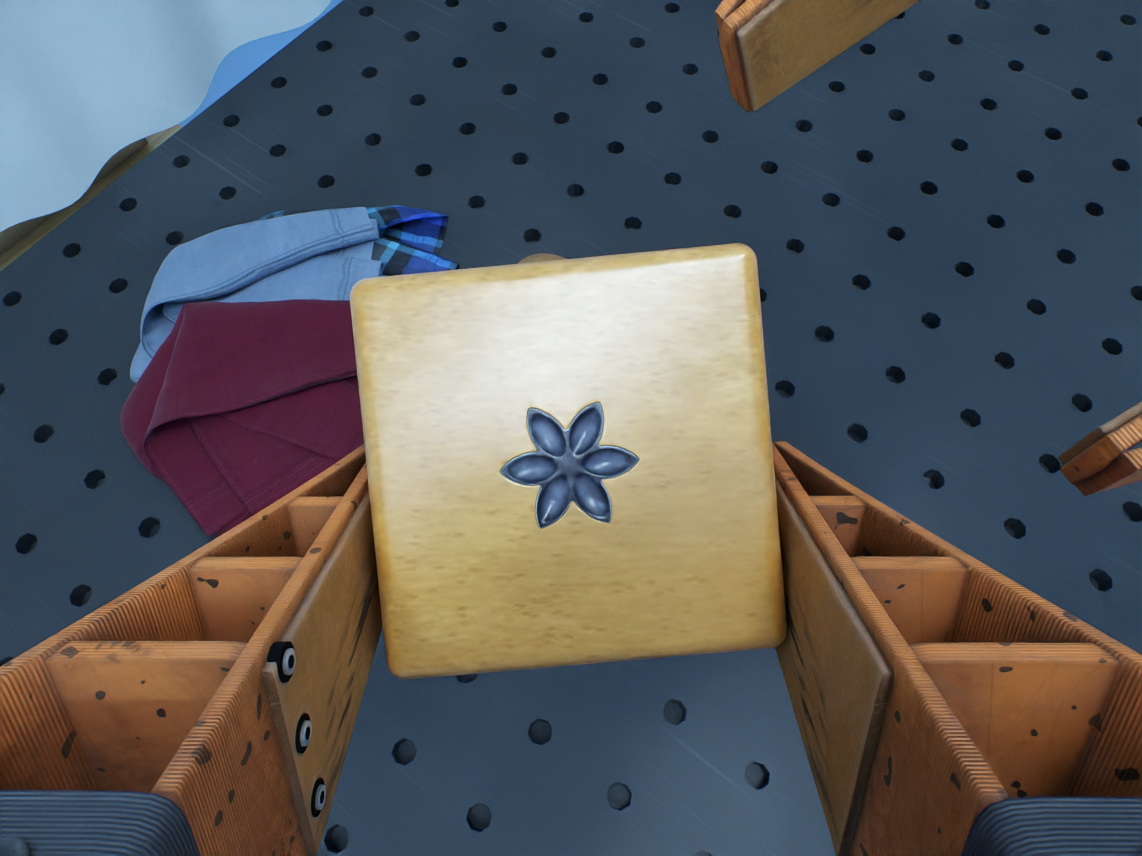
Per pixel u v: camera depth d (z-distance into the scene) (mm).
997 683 66
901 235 529
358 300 91
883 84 582
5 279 522
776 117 570
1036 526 437
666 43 605
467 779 388
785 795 382
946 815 56
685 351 90
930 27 607
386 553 92
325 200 545
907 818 62
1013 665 65
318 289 477
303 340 454
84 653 67
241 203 545
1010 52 594
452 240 528
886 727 67
